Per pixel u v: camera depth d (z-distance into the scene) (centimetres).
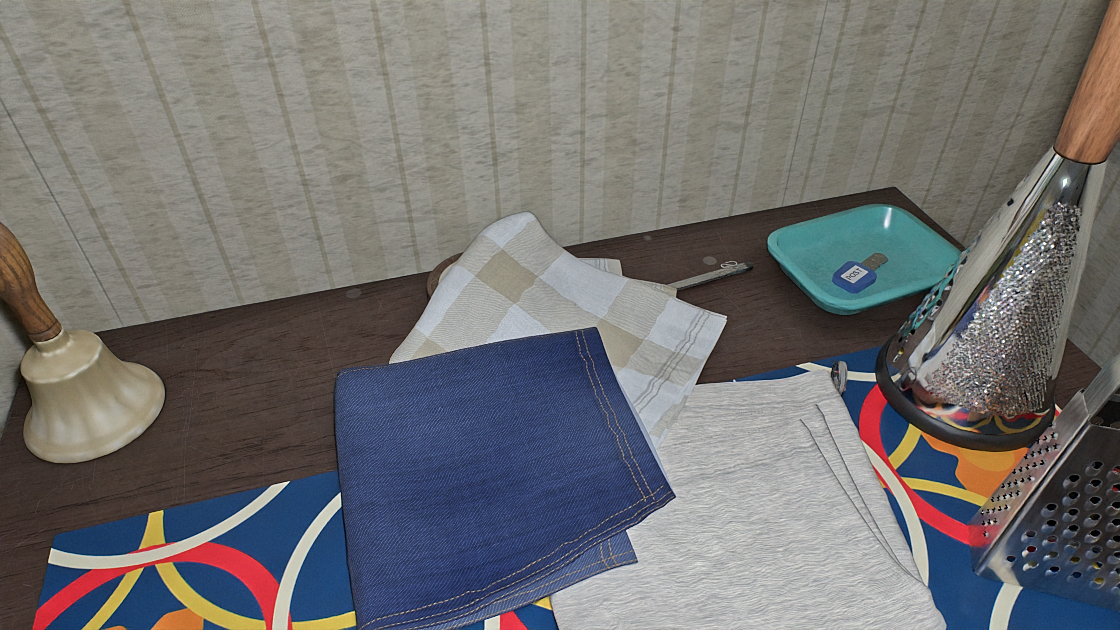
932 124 64.3
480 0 47.2
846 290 56.1
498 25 48.5
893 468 44.7
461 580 38.6
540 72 51.4
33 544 41.8
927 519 42.1
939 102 62.9
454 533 40.8
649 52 52.7
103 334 54.3
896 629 35.7
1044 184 38.2
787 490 41.9
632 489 41.2
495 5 47.6
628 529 40.2
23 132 44.8
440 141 52.7
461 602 37.6
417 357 49.5
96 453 45.9
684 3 51.0
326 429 47.5
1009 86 63.9
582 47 51.1
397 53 47.9
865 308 54.2
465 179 55.2
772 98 58.0
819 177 64.6
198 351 52.9
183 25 43.5
